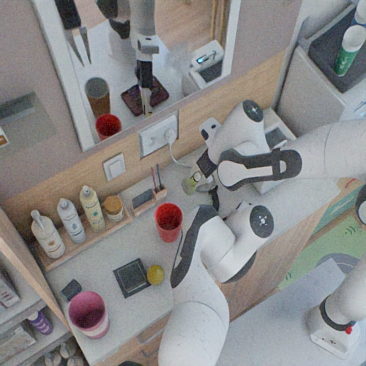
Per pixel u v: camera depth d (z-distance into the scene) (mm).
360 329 1341
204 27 994
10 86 817
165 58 983
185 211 1310
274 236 1293
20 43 779
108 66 899
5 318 998
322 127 789
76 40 818
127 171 1259
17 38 772
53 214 1195
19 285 1032
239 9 1033
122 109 1019
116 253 1239
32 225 1092
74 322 1038
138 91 1007
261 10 1100
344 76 1278
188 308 560
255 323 1329
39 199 1109
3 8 739
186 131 1292
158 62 978
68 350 1411
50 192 1115
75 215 1125
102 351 1123
